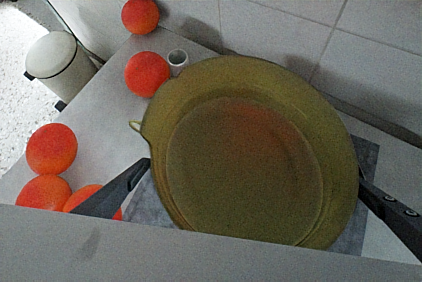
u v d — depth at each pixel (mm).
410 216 82
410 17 244
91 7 867
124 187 118
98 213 94
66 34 1207
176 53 466
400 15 248
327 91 398
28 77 1134
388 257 282
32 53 1180
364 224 299
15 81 1629
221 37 482
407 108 323
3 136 1411
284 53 399
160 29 562
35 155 389
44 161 386
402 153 330
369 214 306
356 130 358
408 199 304
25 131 1391
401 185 313
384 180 320
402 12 245
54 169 393
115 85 509
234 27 433
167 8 534
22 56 1747
